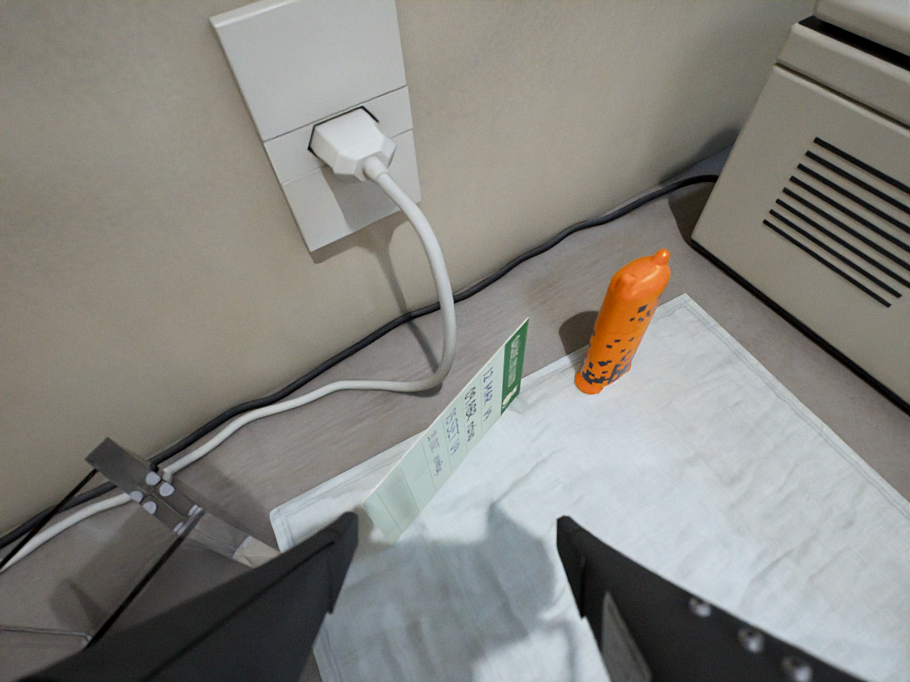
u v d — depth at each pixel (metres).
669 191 0.428
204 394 0.331
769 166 0.320
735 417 0.330
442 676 0.261
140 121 0.200
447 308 0.228
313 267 0.304
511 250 0.408
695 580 0.278
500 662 0.263
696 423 0.329
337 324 0.355
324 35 0.206
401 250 0.336
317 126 0.232
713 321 0.372
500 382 0.295
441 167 0.304
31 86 0.175
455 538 0.298
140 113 0.198
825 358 0.350
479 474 0.318
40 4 0.162
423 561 0.292
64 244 0.217
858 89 0.260
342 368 0.370
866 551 0.281
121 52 0.181
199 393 0.328
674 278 0.397
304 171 0.245
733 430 0.325
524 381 0.353
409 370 0.365
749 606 0.270
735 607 0.270
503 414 0.339
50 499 0.323
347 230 0.286
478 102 0.284
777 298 0.363
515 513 0.304
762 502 0.299
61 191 0.202
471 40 0.254
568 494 0.309
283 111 0.219
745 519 0.294
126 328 0.264
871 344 0.319
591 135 0.360
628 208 0.431
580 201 0.412
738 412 0.331
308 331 0.343
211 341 0.302
